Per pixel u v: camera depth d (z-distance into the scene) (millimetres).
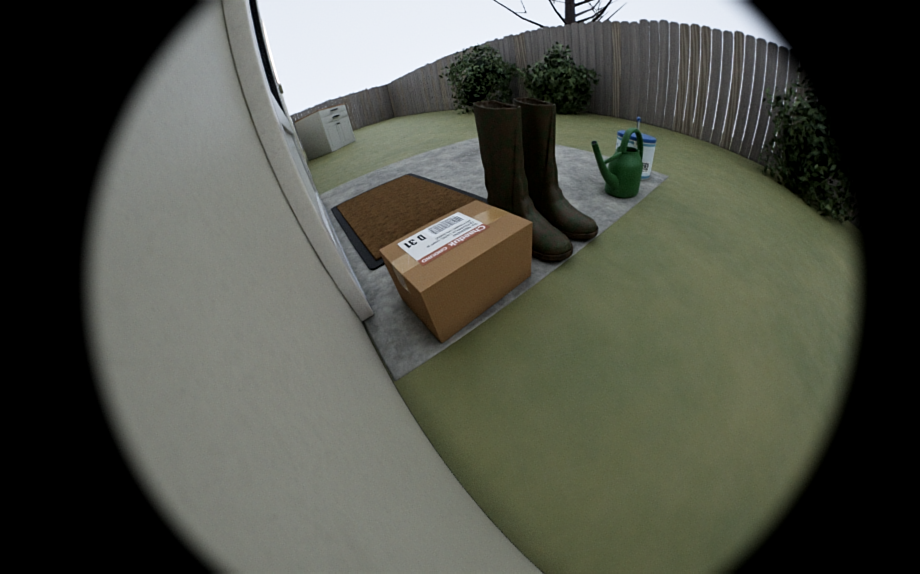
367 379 232
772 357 253
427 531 87
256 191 153
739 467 159
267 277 117
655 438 251
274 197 216
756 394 225
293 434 62
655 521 163
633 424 278
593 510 203
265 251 131
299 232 294
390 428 186
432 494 143
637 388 317
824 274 307
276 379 74
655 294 446
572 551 167
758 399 216
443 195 906
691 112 1889
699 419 245
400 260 403
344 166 1907
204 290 52
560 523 201
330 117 3049
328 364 148
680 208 701
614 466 241
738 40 747
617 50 2102
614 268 522
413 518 89
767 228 557
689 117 1955
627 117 2716
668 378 313
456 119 3330
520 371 380
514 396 350
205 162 69
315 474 57
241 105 155
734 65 1013
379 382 281
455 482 242
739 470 155
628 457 245
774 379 222
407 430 239
